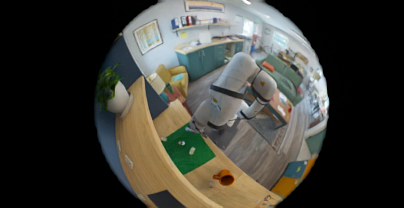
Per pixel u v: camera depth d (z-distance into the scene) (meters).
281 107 1.006
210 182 0.327
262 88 0.222
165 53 1.304
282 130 1.204
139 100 0.194
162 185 0.079
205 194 0.277
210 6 0.705
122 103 0.143
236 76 0.198
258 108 0.275
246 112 0.343
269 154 1.017
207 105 0.278
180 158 0.419
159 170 0.098
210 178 0.349
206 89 1.828
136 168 0.085
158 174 0.093
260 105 0.259
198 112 0.296
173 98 1.017
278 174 0.712
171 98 1.020
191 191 0.080
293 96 1.181
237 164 1.023
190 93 1.792
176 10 0.510
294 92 1.213
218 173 0.367
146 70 1.227
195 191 0.086
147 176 0.082
